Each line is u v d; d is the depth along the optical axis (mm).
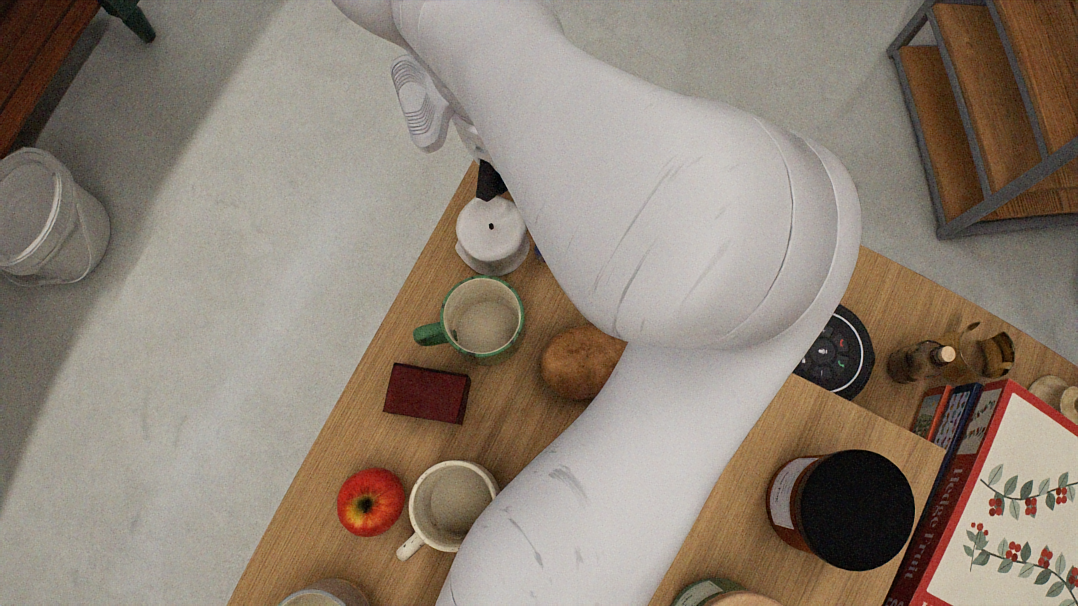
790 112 1650
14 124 1430
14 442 1495
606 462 319
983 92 1390
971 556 604
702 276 225
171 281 1567
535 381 789
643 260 235
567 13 1694
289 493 765
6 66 1459
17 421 1504
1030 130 1376
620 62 1671
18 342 1539
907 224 1600
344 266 1575
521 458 773
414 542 677
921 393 788
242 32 1684
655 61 1672
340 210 1599
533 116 284
